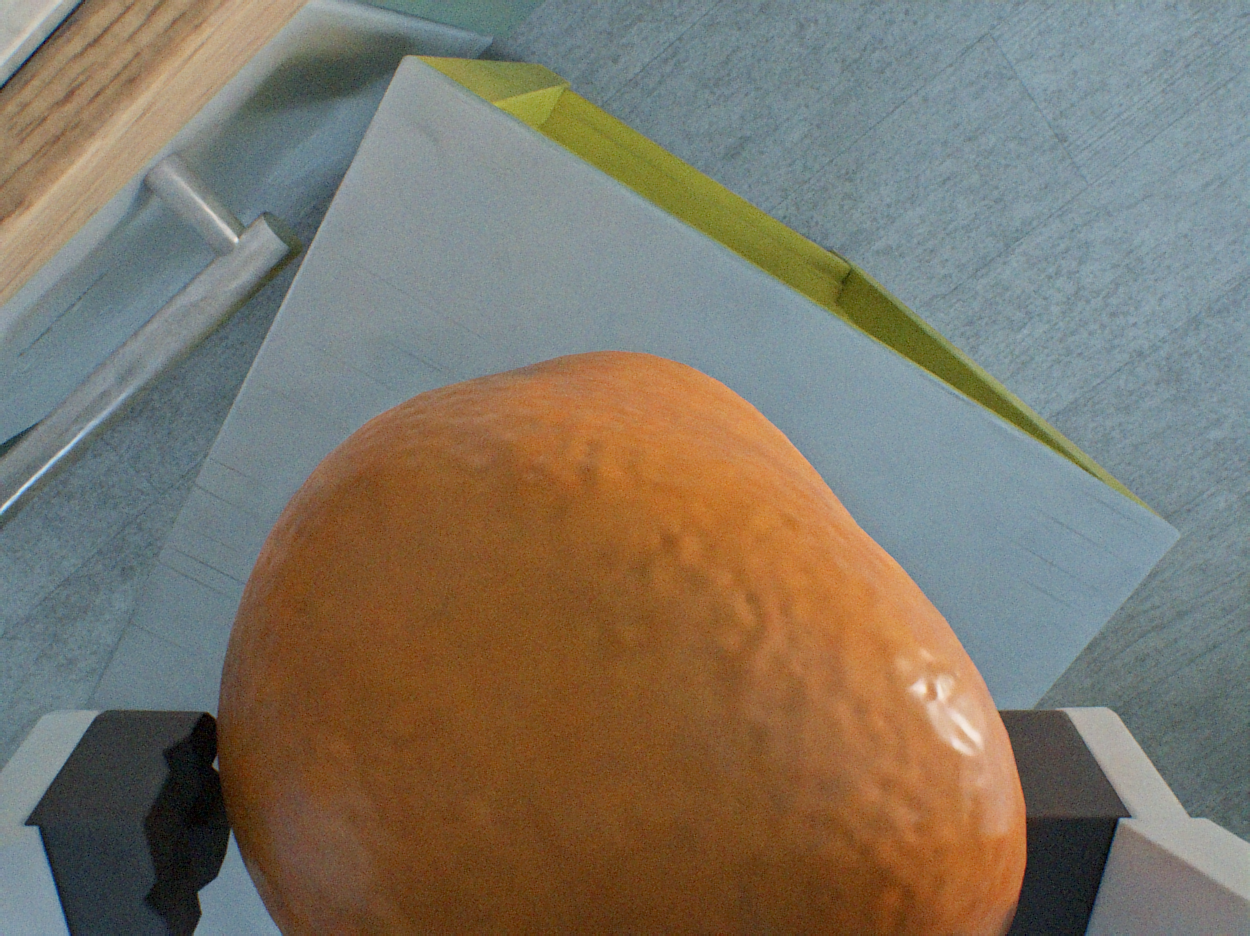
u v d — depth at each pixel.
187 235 0.618
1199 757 1.372
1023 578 0.480
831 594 0.077
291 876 0.082
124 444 1.208
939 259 1.139
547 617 0.076
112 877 0.089
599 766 0.074
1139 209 1.122
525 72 0.751
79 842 0.088
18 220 0.240
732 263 0.428
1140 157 1.102
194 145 0.449
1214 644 1.312
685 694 0.074
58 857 0.088
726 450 0.089
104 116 0.231
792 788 0.073
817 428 0.453
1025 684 0.500
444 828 0.076
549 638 0.075
